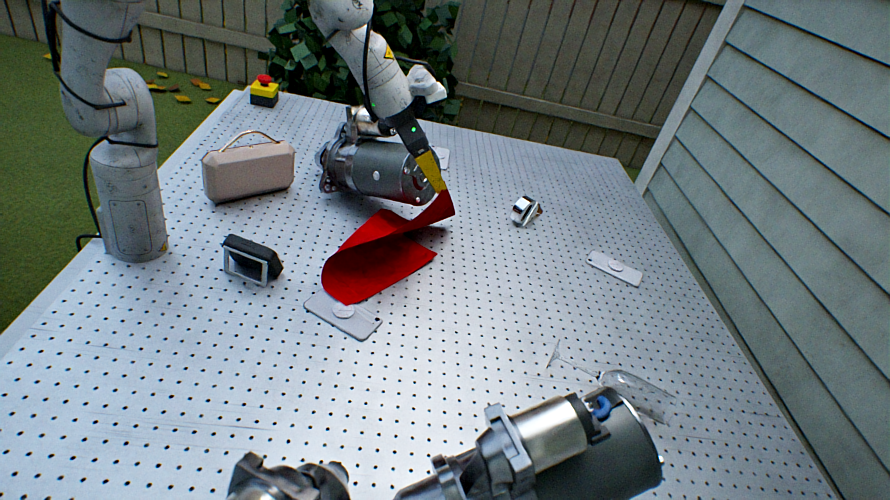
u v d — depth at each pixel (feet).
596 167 5.547
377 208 3.934
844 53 4.258
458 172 4.727
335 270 3.188
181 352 2.507
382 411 2.488
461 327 3.081
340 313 2.894
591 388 2.913
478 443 1.702
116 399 2.240
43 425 2.083
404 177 3.344
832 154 4.153
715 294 5.339
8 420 2.069
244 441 2.214
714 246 5.484
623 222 4.647
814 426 3.869
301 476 1.476
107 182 2.586
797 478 2.717
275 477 1.405
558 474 1.817
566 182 5.069
